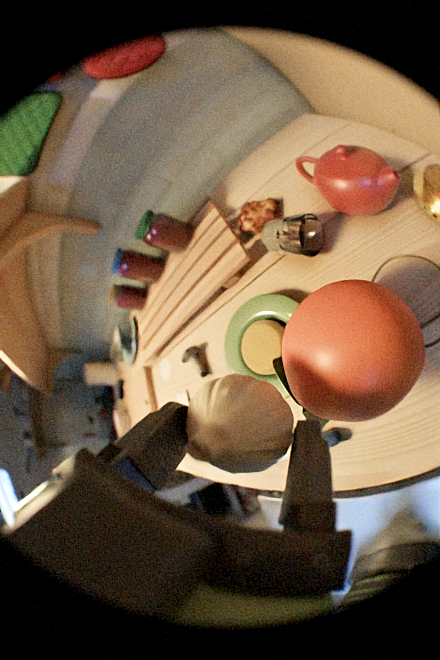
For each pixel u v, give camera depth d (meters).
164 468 0.069
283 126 0.195
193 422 0.074
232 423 0.065
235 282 0.255
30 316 0.383
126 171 0.229
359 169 0.080
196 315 0.324
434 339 0.085
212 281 0.254
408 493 0.068
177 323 0.317
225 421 0.066
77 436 0.964
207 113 0.154
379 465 0.096
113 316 0.676
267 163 0.226
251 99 0.128
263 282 0.224
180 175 0.286
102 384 0.798
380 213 0.115
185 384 0.335
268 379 0.189
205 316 0.305
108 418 0.941
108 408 0.927
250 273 0.241
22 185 0.097
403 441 0.087
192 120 0.165
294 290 0.192
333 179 0.102
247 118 0.175
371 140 0.089
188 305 0.295
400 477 0.073
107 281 0.498
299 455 0.050
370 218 0.125
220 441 0.058
